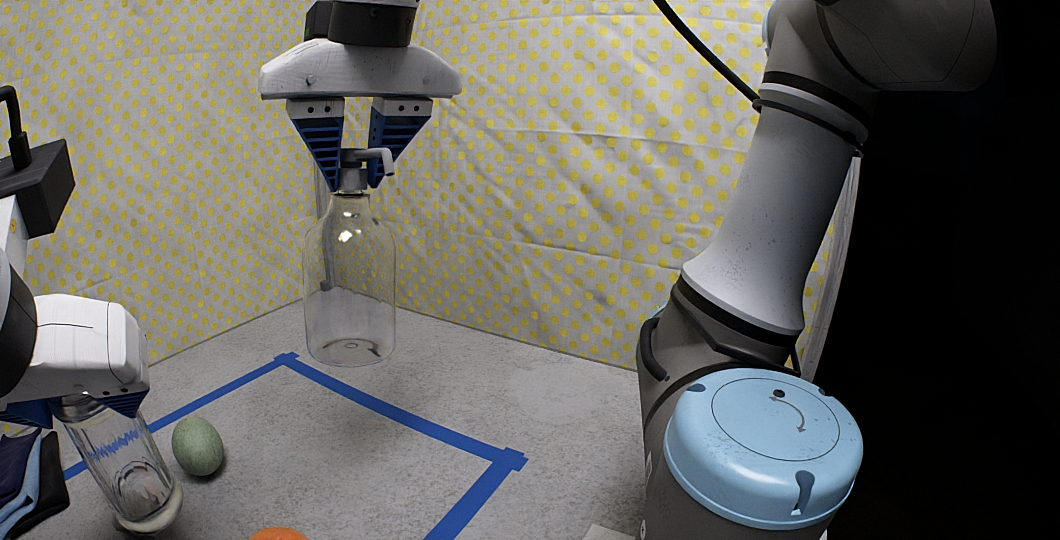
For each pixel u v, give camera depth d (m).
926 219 3.798
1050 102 1.256
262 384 0.529
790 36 0.193
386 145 0.330
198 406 0.462
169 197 0.521
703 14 0.425
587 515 0.366
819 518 0.122
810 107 0.193
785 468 0.129
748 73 0.425
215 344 0.614
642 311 0.575
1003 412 1.496
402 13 0.260
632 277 0.569
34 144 0.293
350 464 0.413
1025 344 1.746
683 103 0.473
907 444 1.522
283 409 0.485
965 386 1.864
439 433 0.473
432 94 0.334
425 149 0.661
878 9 0.106
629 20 0.468
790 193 0.212
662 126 0.494
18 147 0.105
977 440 1.371
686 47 0.449
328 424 0.470
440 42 0.594
